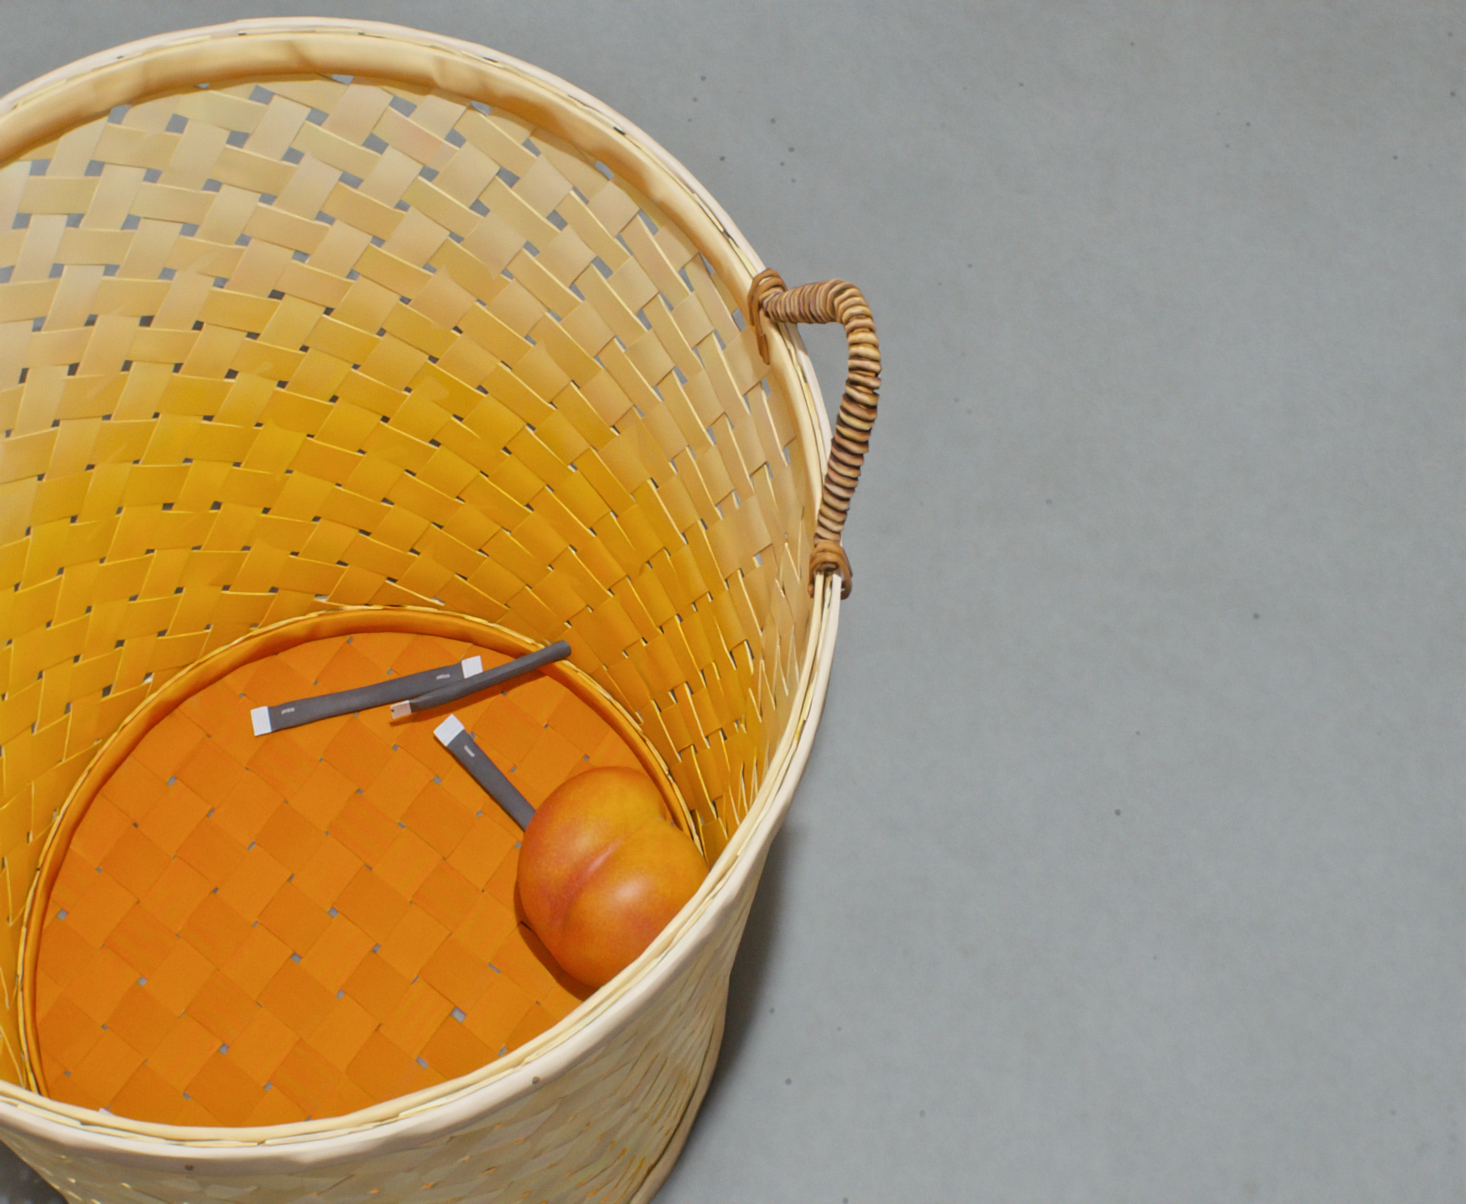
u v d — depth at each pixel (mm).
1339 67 1703
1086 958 1495
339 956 1495
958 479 1601
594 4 1724
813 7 1722
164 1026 1482
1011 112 1693
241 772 1535
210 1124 1462
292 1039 1479
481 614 1549
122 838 1521
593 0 1725
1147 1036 1479
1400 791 1529
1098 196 1670
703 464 1336
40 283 1324
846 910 1506
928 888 1510
